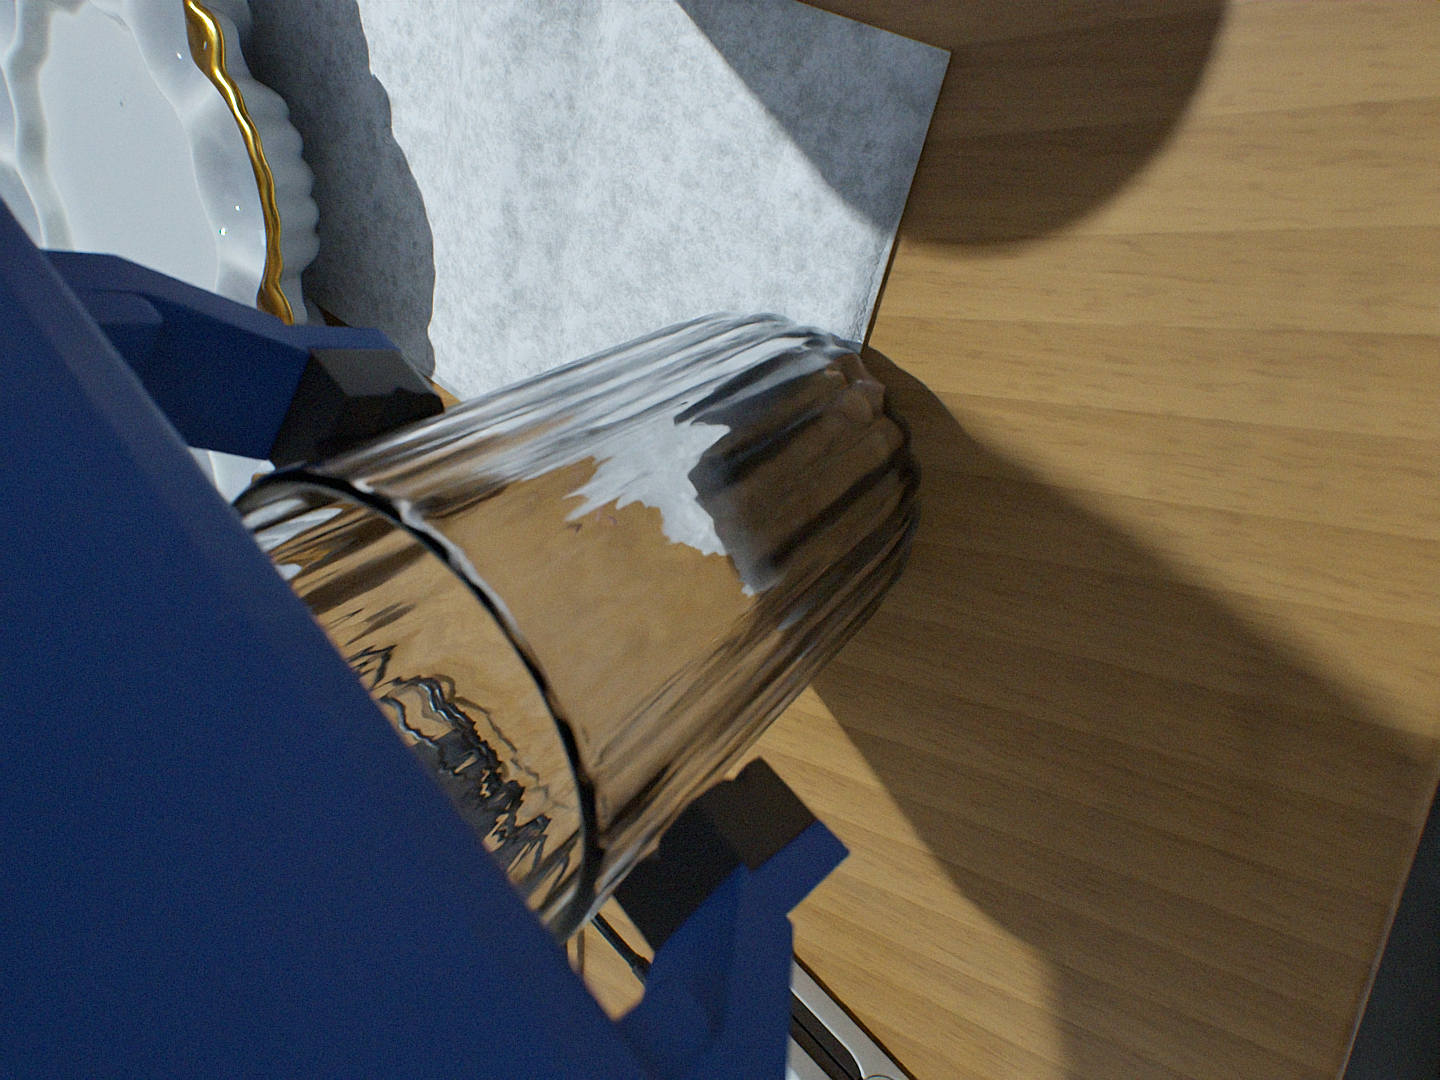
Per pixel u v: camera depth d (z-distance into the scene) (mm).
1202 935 174
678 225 195
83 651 69
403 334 264
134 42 282
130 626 72
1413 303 127
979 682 187
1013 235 156
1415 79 120
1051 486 166
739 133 180
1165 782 169
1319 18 124
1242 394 143
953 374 170
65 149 332
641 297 207
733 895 97
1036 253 155
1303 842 158
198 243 298
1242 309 140
